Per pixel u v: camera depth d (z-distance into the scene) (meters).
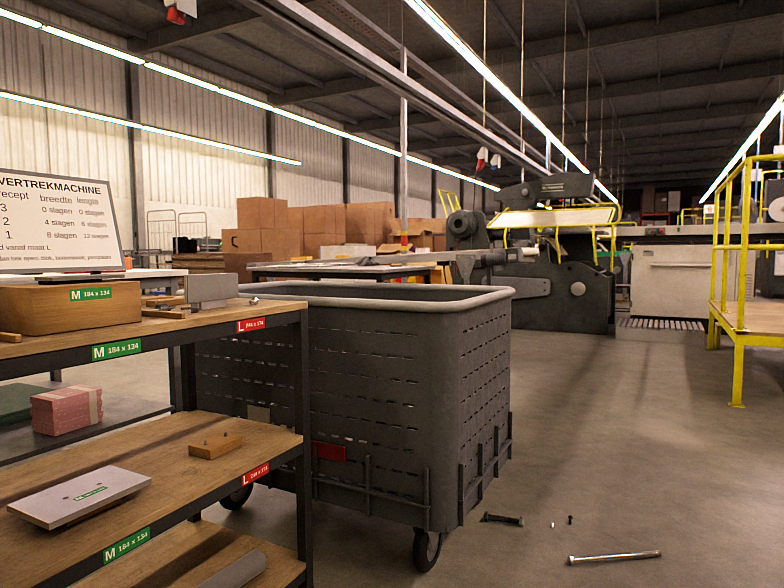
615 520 1.733
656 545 1.585
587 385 3.456
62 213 1.144
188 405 1.482
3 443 1.805
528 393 3.273
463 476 1.323
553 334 5.545
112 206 1.254
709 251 5.411
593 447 2.373
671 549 1.564
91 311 0.843
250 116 17.805
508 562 1.504
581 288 5.491
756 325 3.139
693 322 5.348
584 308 5.555
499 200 7.169
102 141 13.203
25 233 1.070
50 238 1.111
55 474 1.069
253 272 4.036
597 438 2.486
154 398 3.215
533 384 3.491
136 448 1.208
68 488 0.928
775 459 2.225
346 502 1.434
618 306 8.220
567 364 4.092
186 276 1.051
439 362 1.270
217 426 1.357
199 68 15.853
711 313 4.624
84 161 12.814
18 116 11.481
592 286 5.499
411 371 1.304
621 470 2.125
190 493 0.982
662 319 5.712
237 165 17.390
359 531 1.675
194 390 1.497
